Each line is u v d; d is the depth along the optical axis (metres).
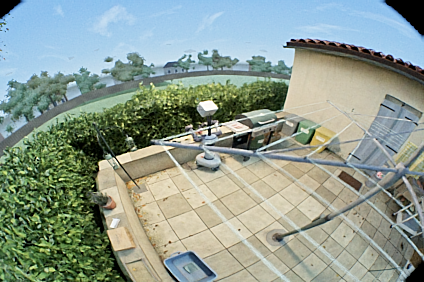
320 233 1.392
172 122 2.534
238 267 1.183
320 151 2.802
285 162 2.701
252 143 2.753
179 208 1.989
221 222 1.776
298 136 3.178
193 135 2.102
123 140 2.464
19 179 0.594
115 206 1.443
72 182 1.289
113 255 1.228
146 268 0.849
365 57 1.041
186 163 2.807
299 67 2.555
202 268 1.193
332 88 2.203
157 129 2.548
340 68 1.772
